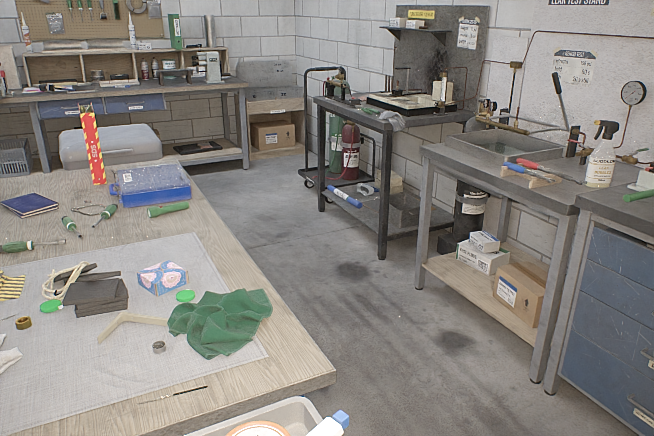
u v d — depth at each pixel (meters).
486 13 2.957
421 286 2.924
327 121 5.156
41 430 0.939
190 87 4.470
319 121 3.736
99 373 1.080
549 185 2.060
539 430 1.972
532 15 2.700
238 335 1.169
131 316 1.241
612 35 2.279
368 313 2.710
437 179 3.683
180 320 1.213
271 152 5.379
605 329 1.843
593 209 1.769
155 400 1.009
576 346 1.973
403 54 3.756
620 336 1.792
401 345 2.458
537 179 2.022
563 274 2.010
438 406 2.087
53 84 4.444
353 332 2.554
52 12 4.447
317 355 1.141
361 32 4.277
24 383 1.051
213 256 1.584
